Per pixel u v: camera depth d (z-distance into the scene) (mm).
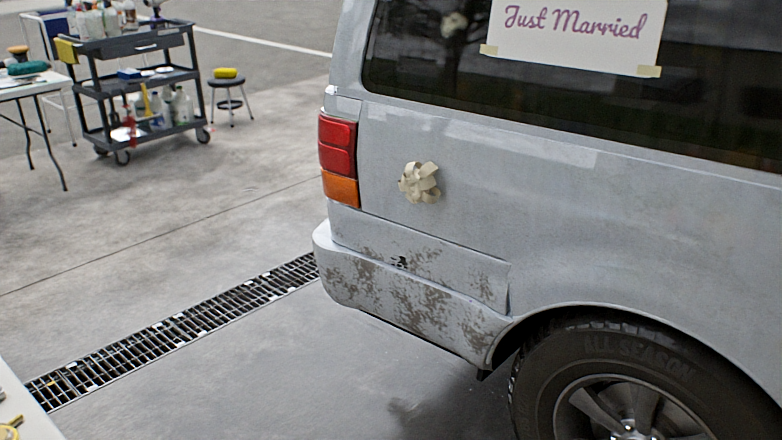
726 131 1374
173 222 4115
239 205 4304
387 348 2908
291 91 6724
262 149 5230
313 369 2800
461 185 1812
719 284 1439
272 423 2523
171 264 3649
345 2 1976
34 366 2893
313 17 10633
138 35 4762
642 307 1560
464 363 2796
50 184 4747
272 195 4427
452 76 1778
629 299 1574
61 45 4694
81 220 4191
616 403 1865
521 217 1719
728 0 1329
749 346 1426
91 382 2791
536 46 1602
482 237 1830
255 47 8722
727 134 1374
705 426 1613
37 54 8850
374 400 2614
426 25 1800
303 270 3583
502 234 1780
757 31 1304
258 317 3163
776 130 1315
